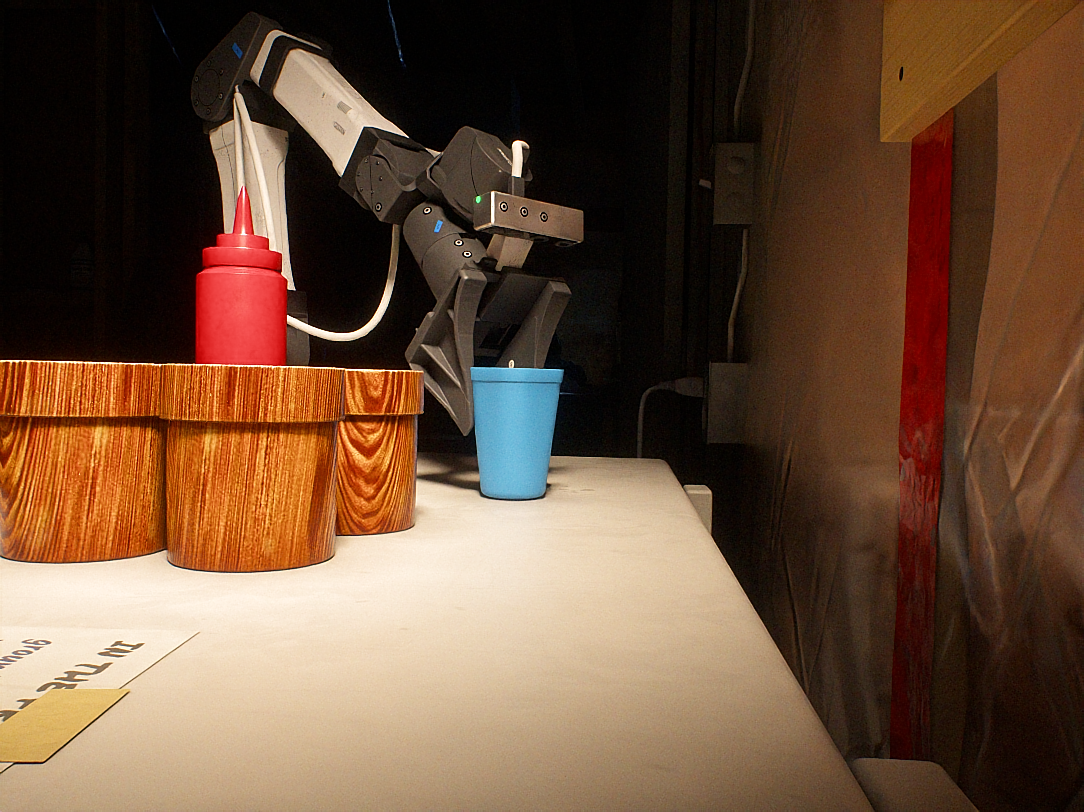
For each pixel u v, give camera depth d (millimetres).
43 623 333
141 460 454
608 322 5683
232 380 417
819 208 763
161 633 323
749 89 1206
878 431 579
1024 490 377
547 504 681
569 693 271
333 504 460
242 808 195
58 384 429
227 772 213
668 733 242
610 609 372
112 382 438
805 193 810
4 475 441
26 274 3083
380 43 3769
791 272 887
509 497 695
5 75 3070
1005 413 395
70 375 430
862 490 597
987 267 454
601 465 1004
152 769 213
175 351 3008
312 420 435
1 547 445
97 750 223
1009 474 390
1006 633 405
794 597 809
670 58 2198
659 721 250
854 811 202
